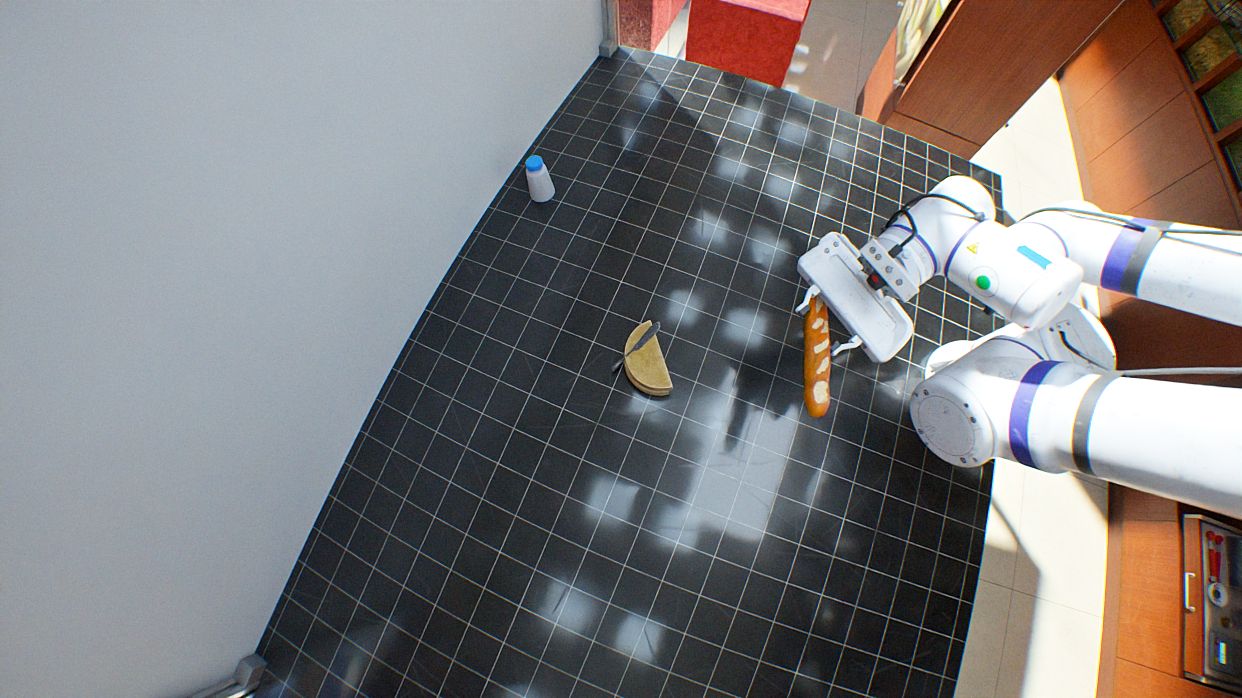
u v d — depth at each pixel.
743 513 0.706
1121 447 0.337
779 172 0.962
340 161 0.509
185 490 0.429
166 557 0.420
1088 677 1.234
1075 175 2.139
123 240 0.300
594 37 1.052
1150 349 1.464
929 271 0.515
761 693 0.600
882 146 1.004
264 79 0.369
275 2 0.344
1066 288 0.378
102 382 0.315
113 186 0.279
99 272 0.289
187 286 0.372
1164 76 1.622
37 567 0.286
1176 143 1.515
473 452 0.744
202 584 0.480
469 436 0.754
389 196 0.627
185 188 0.338
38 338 0.258
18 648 0.277
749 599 0.655
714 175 0.956
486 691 0.603
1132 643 1.156
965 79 1.303
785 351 0.807
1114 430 0.344
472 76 0.689
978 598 1.369
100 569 0.344
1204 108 1.414
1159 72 1.653
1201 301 0.320
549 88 0.958
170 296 0.357
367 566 0.670
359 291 0.641
